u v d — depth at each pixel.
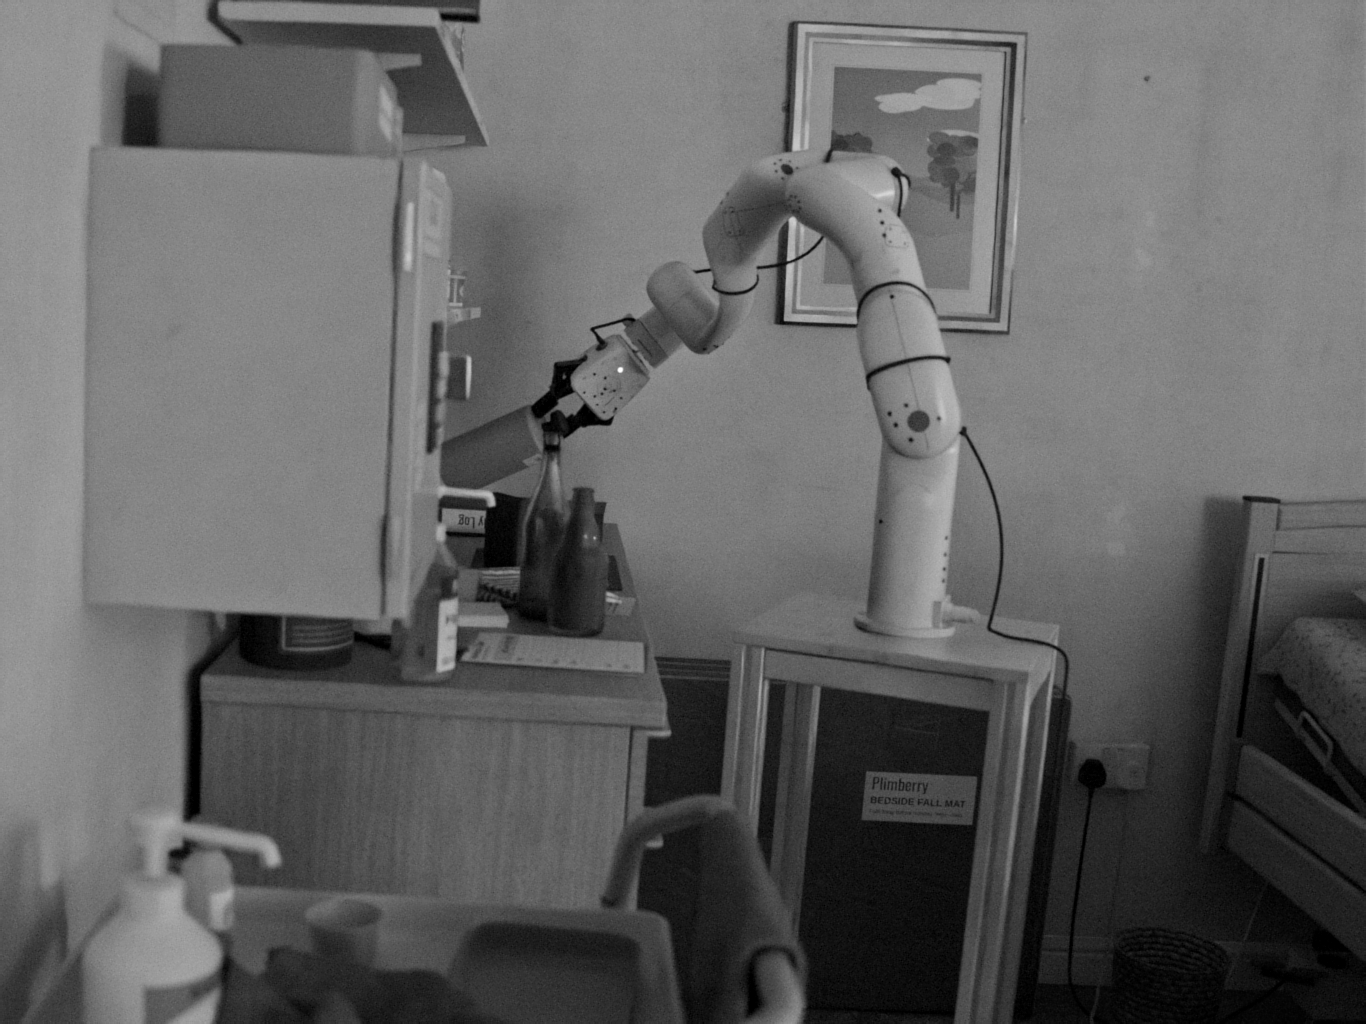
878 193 1.922
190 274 1.199
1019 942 2.049
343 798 1.629
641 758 1.612
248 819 1.637
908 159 2.754
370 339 1.201
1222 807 2.799
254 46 1.199
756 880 0.976
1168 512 2.841
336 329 1.201
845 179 1.867
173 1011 0.892
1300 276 2.764
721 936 0.973
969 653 1.815
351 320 1.200
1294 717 2.675
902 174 1.937
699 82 2.756
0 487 1.036
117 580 1.238
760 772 1.923
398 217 1.180
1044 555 2.862
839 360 2.822
